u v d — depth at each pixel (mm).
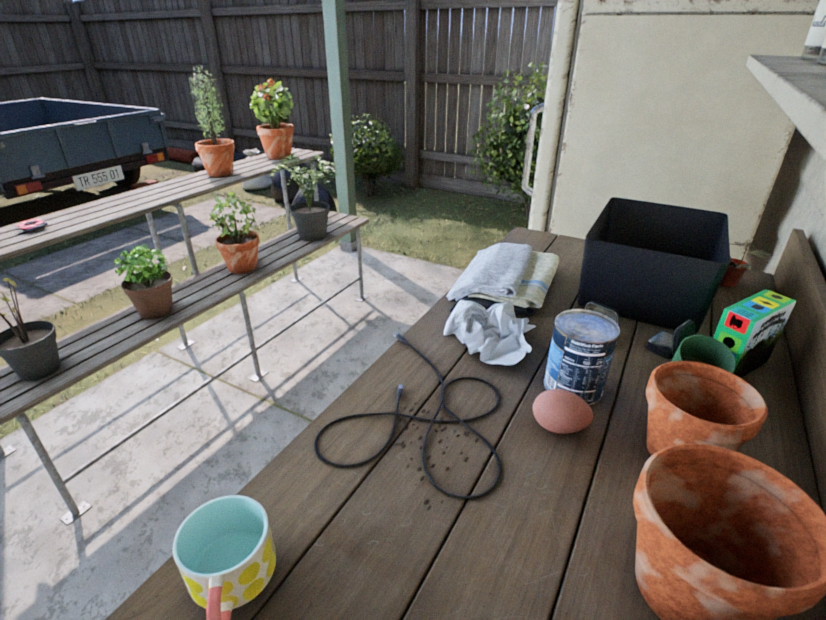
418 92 4224
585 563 489
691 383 615
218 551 485
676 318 852
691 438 536
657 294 848
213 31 5042
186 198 1868
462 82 4008
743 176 1214
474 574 480
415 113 4270
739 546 460
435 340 844
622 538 513
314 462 606
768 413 678
